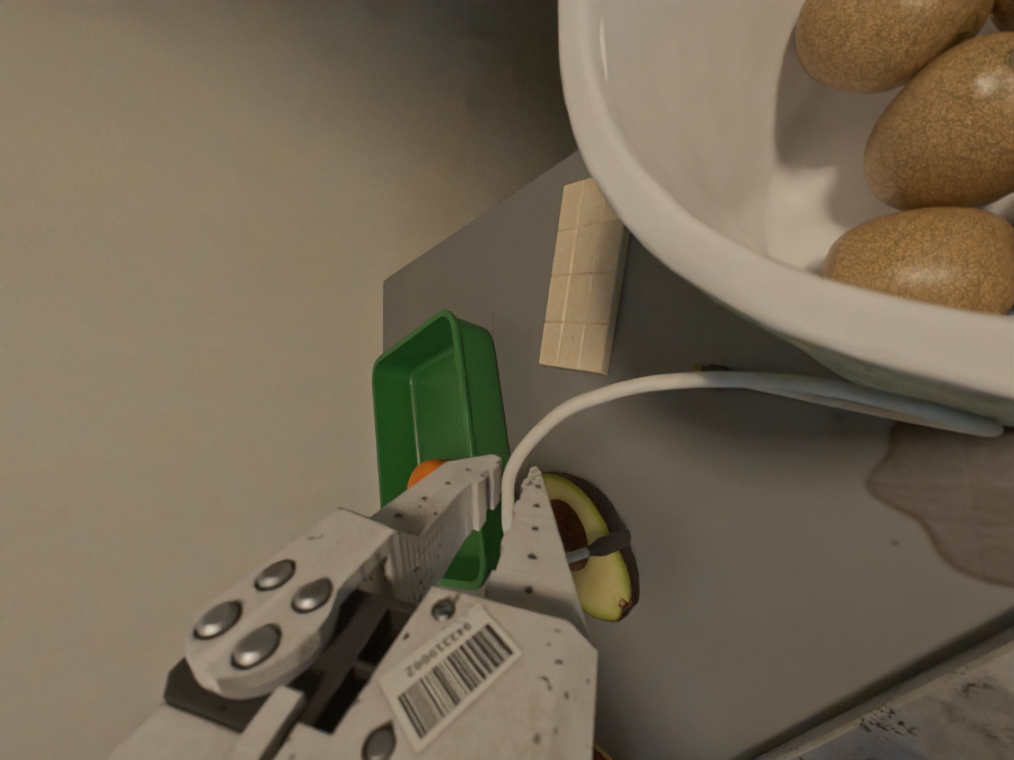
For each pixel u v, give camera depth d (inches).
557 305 11.28
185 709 2.30
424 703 2.16
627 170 2.83
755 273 2.19
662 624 8.87
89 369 13.12
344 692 2.45
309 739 2.01
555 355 11.25
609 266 10.03
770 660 7.33
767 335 7.59
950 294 4.54
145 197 14.52
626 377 9.82
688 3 4.31
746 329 7.87
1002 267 4.38
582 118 3.16
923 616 5.92
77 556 12.57
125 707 13.01
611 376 10.15
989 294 4.44
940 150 4.53
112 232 13.81
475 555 13.63
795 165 6.97
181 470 14.54
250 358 16.40
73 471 12.67
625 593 8.08
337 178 19.75
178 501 14.40
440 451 15.68
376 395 16.37
